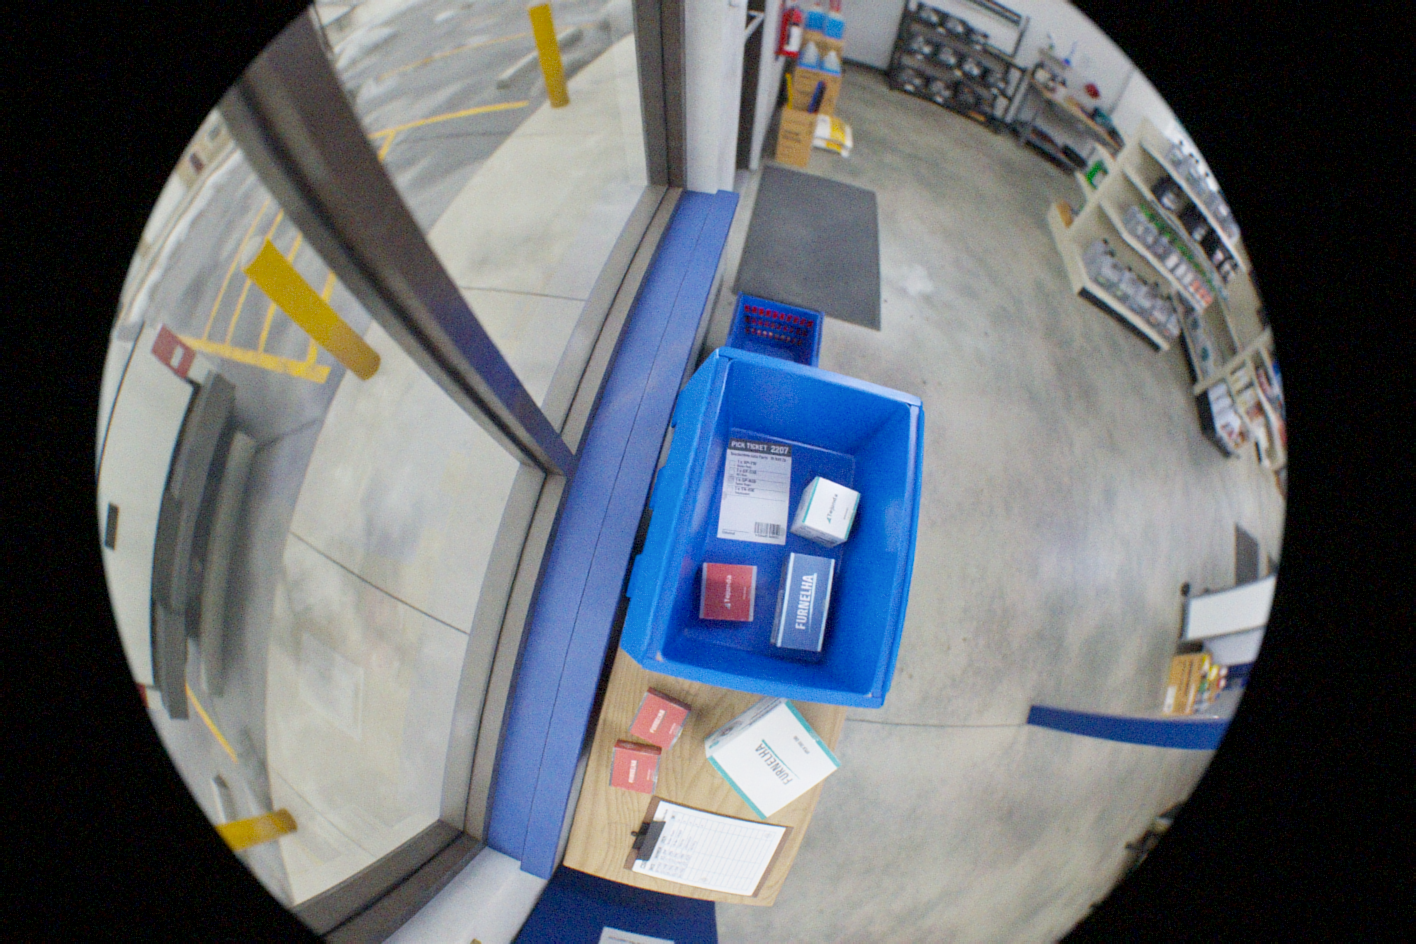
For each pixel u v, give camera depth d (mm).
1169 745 469
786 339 1657
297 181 166
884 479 781
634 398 946
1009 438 1725
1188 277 1225
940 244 2091
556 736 737
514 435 668
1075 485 1651
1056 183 2557
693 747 780
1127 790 1037
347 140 167
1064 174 2668
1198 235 905
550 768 714
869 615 691
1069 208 2069
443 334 381
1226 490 1597
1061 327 1950
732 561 892
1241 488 1590
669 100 820
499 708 714
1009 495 1643
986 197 2303
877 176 2274
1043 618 1467
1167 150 699
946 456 1699
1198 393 1799
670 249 1077
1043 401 1789
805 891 1145
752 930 1076
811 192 2173
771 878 667
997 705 1366
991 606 1501
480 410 561
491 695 721
